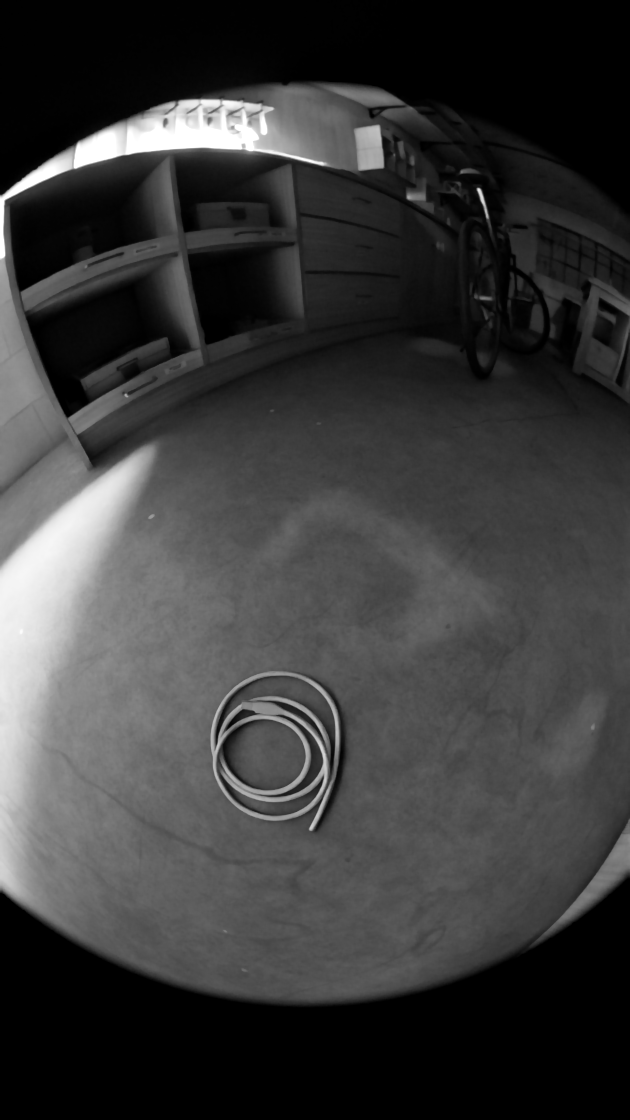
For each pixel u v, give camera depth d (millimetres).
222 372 839
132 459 624
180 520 473
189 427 687
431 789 212
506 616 326
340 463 537
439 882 127
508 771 203
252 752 255
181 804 210
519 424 645
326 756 241
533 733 223
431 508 453
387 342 1157
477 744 234
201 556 422
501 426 630
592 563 353
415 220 782
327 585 380
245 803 217
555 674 262
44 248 250
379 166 555
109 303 632
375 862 162
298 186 414
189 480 541
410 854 163
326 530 437
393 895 126
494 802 182
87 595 387
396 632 332
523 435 606
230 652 329
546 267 2117
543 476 500
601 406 902
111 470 608
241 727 273
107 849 145
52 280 246
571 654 272
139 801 204
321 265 737
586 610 305
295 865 167
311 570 395
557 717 225
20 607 371
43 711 258
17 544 483
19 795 148
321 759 248
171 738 261
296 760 249
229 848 179
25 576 418
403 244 878
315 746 258
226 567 407
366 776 232
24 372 537
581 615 302
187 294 542
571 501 450
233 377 883
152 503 509
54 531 493
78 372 649
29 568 431
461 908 85
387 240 808
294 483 508
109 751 241
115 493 545
